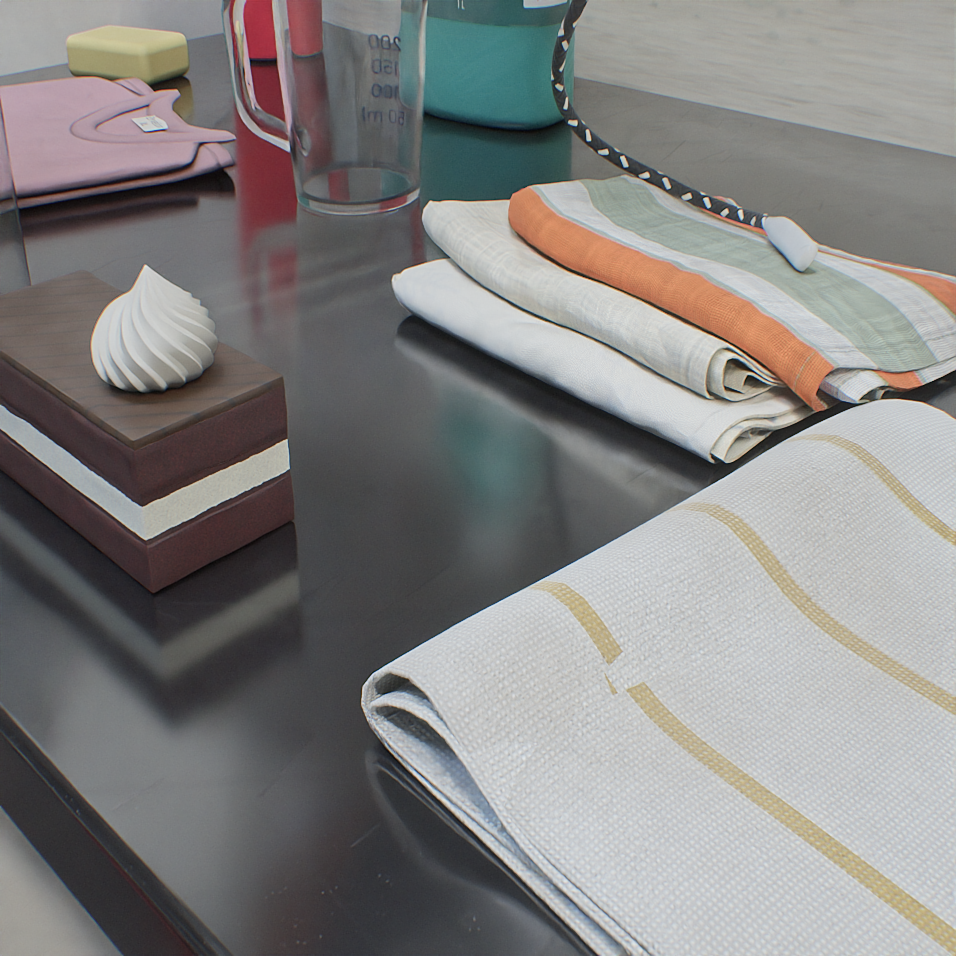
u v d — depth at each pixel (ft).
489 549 1.160
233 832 0.859
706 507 1.080
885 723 0.915
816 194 2.070
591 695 0.905
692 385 1.313
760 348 1.339
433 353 1.542
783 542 1.060
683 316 1.429
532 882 0.810
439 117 2.547
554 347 1.424
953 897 0.774
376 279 1.763
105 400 1.102
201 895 0.812
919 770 0.872
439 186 2.139
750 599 1.013
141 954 0.867
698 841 0.808
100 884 0.889
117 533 1.118
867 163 2.220
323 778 0.903
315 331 1.607
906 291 1.510
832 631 1.005
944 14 2.203
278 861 0.836
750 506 1.080
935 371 1.432
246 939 0.781
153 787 0.898
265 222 1.987
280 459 1.173
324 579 1.122
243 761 0.920
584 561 1.013
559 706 0.890
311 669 1.011
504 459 1.308
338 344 1.570
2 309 1.288
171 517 1.094
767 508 1.081
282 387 1.147
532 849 0.809
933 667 0.970
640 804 0.837
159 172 2.133
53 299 1.310
